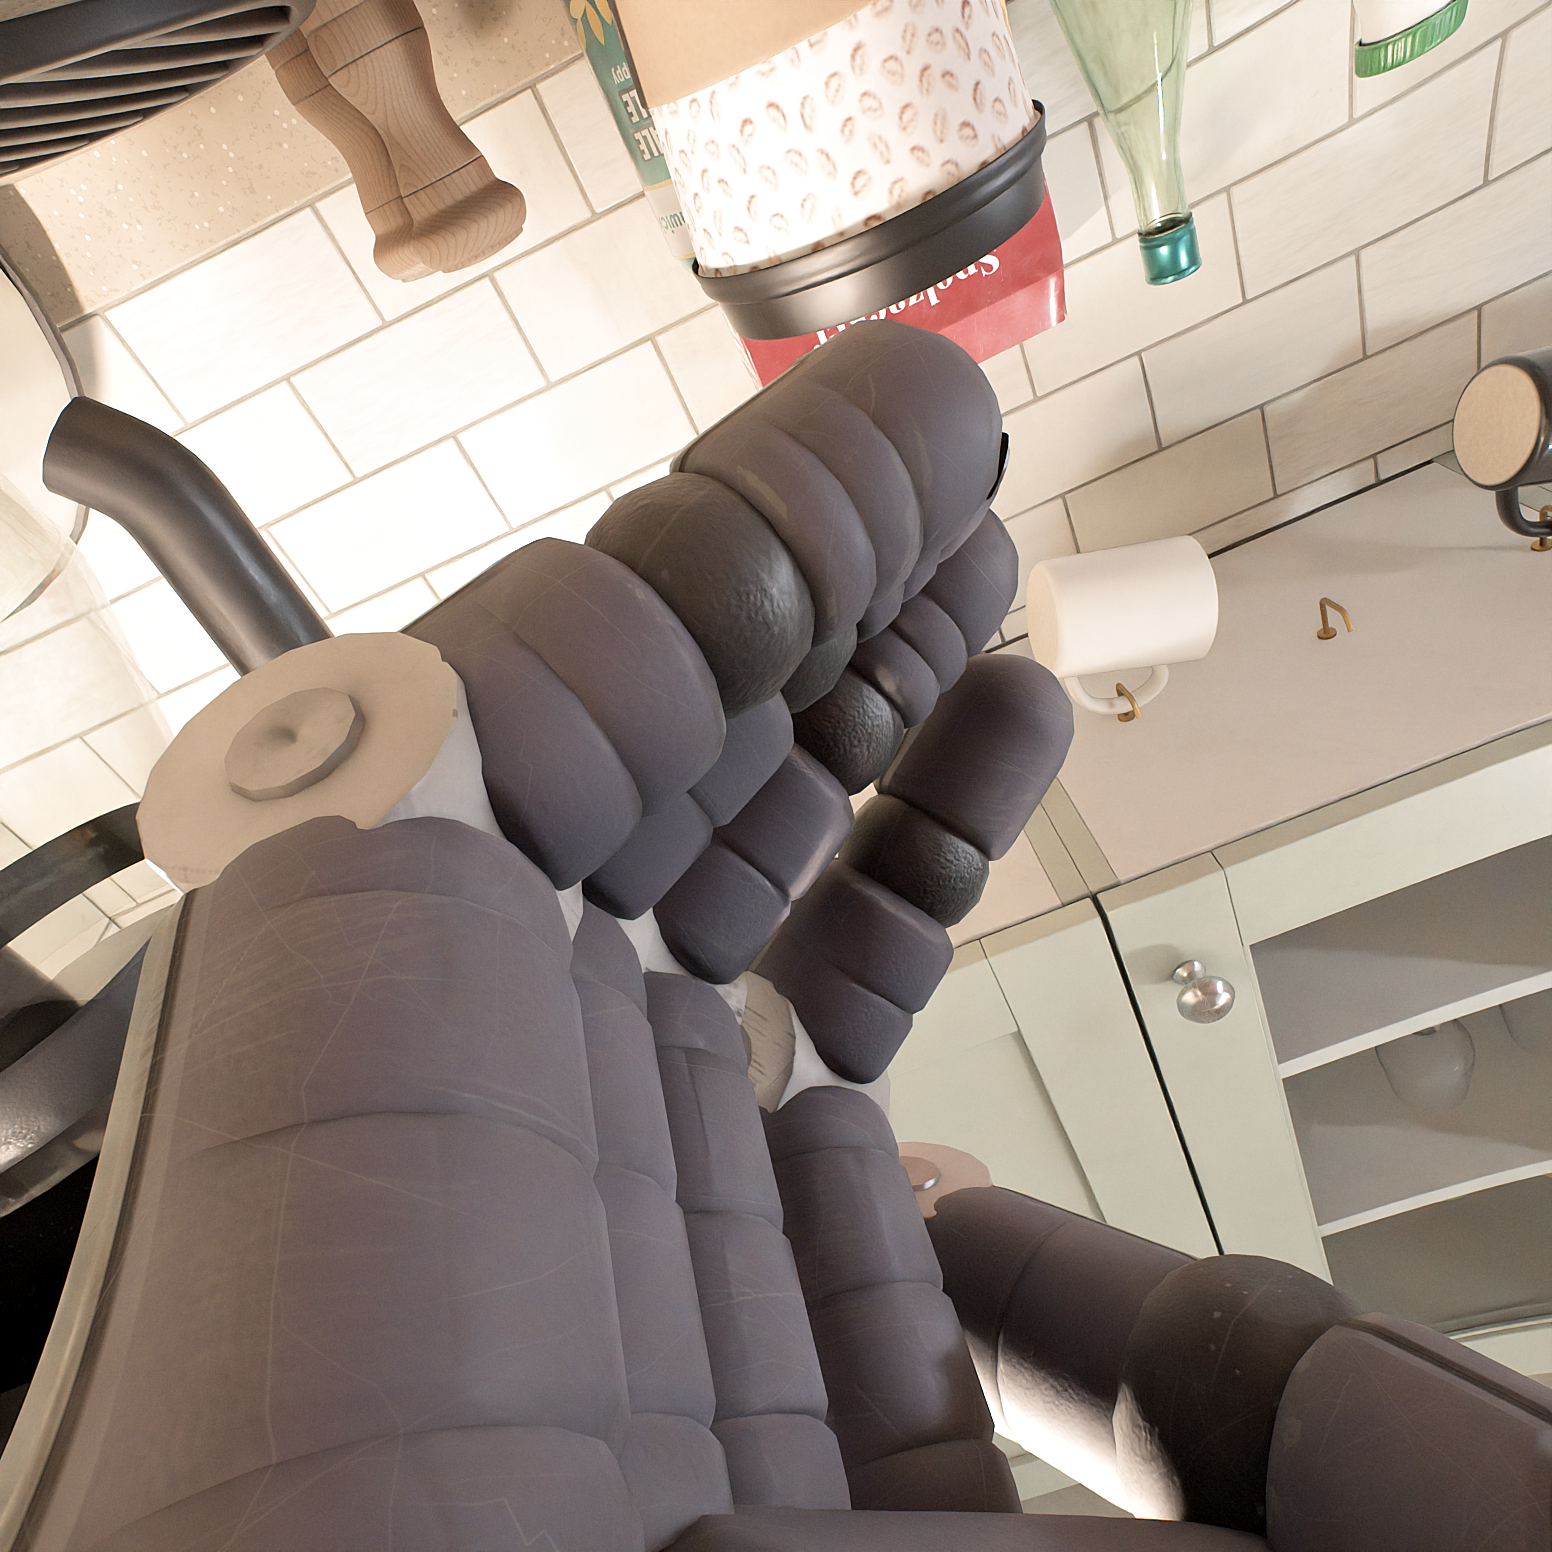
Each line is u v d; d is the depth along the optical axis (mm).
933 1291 82
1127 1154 771
